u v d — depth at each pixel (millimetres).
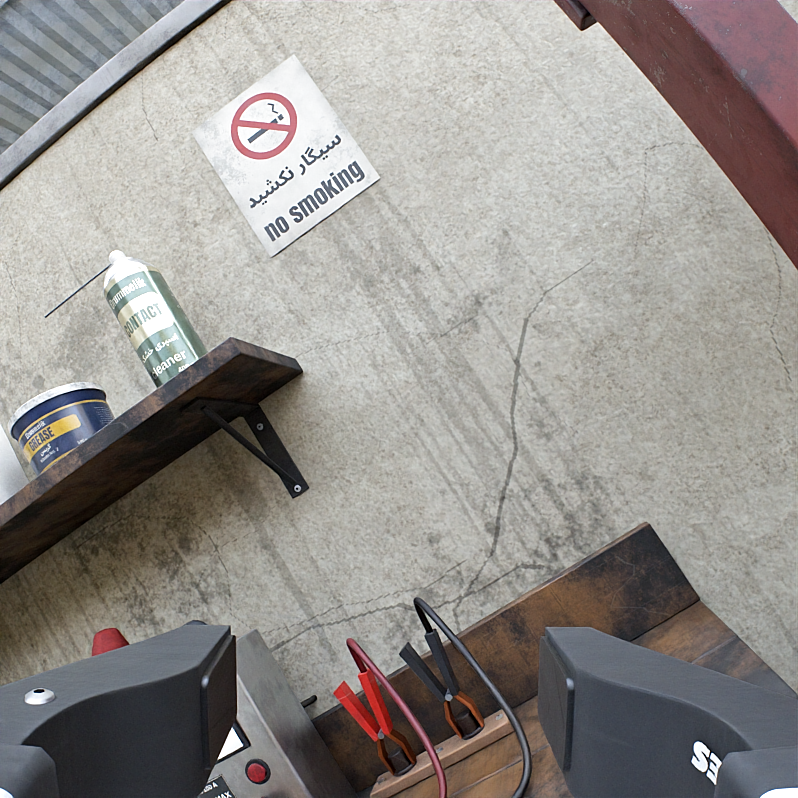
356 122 754
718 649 502
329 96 763
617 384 683
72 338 815
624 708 89
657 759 86
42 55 2090
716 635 528
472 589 702
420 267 731
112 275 671
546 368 698
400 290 734
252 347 626
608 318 688
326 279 752
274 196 768
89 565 795
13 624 815
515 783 496
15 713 74
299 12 776
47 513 676
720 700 82
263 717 594
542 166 709
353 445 736
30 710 76
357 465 734
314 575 737
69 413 662
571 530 685
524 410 700
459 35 735
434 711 666
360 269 745
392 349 732
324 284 752
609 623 637
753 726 73
